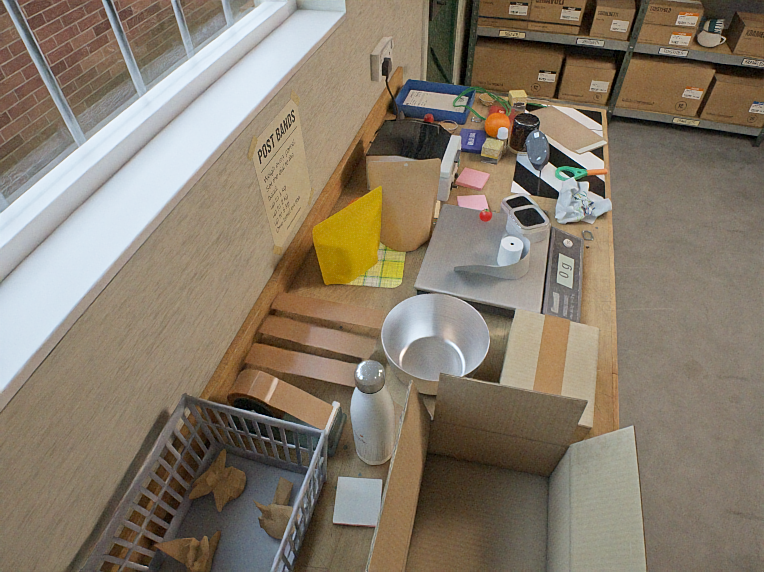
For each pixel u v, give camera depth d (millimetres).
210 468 803
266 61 982
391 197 1093
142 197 687
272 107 913
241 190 867
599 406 900
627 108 3142
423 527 766
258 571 730
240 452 841
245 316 980
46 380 531
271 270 1057
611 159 2977
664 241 2476
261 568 732
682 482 1661
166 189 698
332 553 748
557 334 904
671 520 1579
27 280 584
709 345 2040
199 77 883
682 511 1596
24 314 547
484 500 791
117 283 613
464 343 983
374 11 1367
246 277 951
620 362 2001
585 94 3168
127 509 652
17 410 500
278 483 796
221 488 791
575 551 609
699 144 3074
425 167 1046
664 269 2344
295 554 718
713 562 1485
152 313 693
